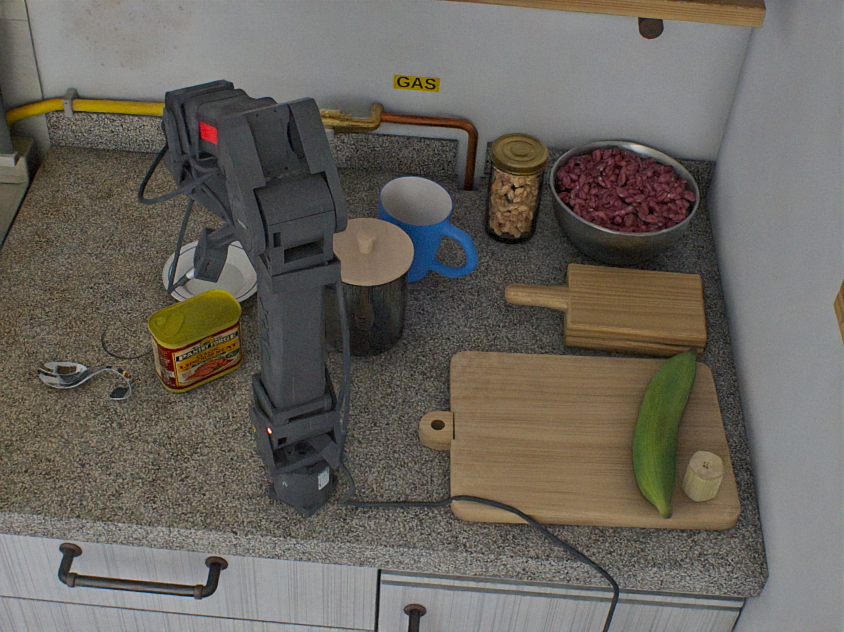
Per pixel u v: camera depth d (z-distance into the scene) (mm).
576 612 1333
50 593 1379
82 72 1605
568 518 1255
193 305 1358
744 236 1452
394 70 1572
